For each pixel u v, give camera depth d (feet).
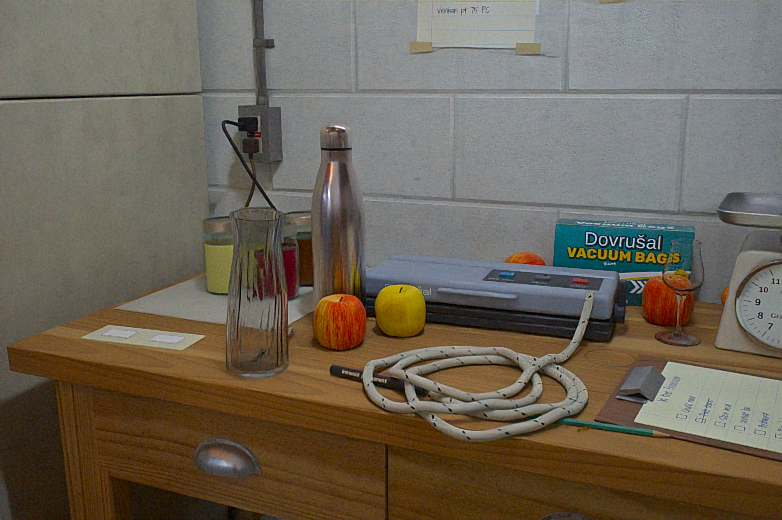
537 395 2.829
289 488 3.091
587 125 4.214
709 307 4.004
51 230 3.947
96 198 4.220
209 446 3.168
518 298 3.540
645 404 2.779
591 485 2.569
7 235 3.700
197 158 5.024
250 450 3.128
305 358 3.295
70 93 3.986
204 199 5.133
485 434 2.567
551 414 2.612
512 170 4.436
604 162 4.222
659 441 2.527
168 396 3.155
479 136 4.471
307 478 3.043
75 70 4.003
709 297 4.163
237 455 3.111
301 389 2.965
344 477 2.970
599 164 4.235
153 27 4.525
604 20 4.061
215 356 3.324
